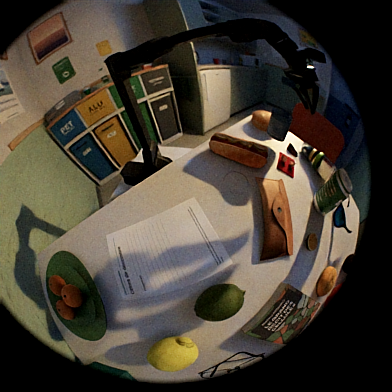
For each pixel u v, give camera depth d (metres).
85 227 0.248
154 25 0.556
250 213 0.181
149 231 0.211
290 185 0.177
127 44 0.705
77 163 1.126
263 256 0.125
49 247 0.225
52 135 0.769
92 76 0.813
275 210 0.145
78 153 1.022
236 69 0.977
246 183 0.218
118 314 0.111
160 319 0.103
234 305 0.066
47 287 0.119
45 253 0.212
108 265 0.182
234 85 1.167
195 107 1.257
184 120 1.652
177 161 0.302
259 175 0.219
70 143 0.884
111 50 0.685
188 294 0.128
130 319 0.104
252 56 1.014
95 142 1.076
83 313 0.097
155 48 0.109
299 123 0.332
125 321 0.100
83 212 0.785
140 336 0.075
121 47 0.708
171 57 0.896
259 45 0.801
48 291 0.111
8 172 0.214
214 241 0.172
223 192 0.223
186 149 0.574
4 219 0.129
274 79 1.213
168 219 0.217
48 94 0.627
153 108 1.169
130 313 0.114
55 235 0.392
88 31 0.348
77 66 0.627
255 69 1.045
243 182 0.222
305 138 0.330
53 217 0.449
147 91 0.975
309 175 0.163
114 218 0.247
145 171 0.435
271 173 0.211
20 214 0.230
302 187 0.160
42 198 0.426
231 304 0.068
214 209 0.208
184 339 0.054
